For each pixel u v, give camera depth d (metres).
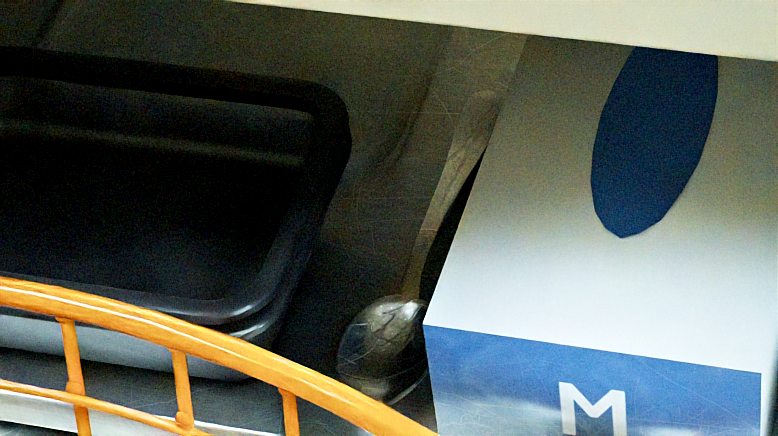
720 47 0.658
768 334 0.816
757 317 0.822
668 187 0.869
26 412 0.928
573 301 0.835
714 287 0.834
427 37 1.051
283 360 0.593
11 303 0.616
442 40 1.049
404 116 1.015
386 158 0.990
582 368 0.829
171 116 0.962
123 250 0.932
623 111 0.901
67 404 0.917
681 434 0.841
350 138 0.934
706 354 0.812
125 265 0.926
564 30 0.669
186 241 0.933
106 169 0.967
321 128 0.938
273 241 0.929
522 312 0.834
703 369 0.811
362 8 0.684
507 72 1.029
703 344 0.816
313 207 0.892
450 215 0.970
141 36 1.063
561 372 0.834
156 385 0.918
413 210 0.974
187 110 0.958
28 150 0.980
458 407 0.865
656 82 0.911
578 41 0.934
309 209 0.890
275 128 0.951
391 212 0.974
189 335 0.600
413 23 1.059
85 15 1.084
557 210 0.868
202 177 0.959
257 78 0.945
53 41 1.073
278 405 0.905
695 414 0.831
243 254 0.924
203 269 0.921
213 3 1.082
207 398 0.911
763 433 0.839
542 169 0.885
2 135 0.985
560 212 0.868
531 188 0.878
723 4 0.646
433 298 0.843
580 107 0.907
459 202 0.975
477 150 0.991
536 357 0.831
